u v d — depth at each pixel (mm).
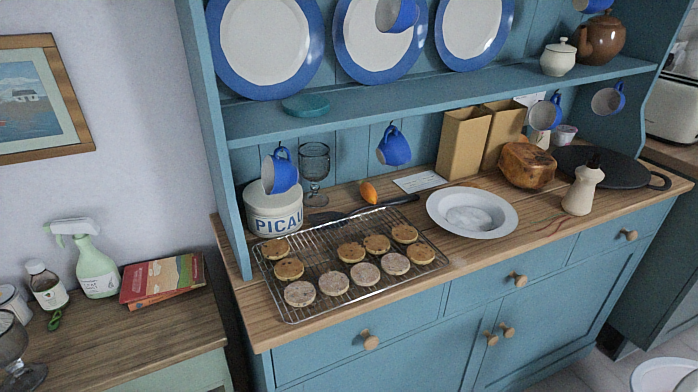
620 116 1367
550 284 1223
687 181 1265
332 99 942
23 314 925
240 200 1088
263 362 807
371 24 979
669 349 1792
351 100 938
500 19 1133
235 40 862
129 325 934
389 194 1174
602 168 1261
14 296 898
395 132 944
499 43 1160
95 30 784
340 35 947
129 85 857
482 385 1410
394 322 946
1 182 848
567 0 1233
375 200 1089
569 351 1639
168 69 873
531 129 1479
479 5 1091
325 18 935
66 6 747
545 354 1555
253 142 776
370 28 983
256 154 1038
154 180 986
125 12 790
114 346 888
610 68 1186
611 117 1395
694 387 708
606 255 1294
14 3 716
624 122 1360
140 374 850
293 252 958
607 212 1119
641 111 1310
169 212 1048
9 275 954
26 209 895
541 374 1608
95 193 941
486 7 1103
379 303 849
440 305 1002
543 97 1409
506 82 1067
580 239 1152
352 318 863
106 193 952
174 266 1050
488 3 1100
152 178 982
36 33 740
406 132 1222
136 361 859
